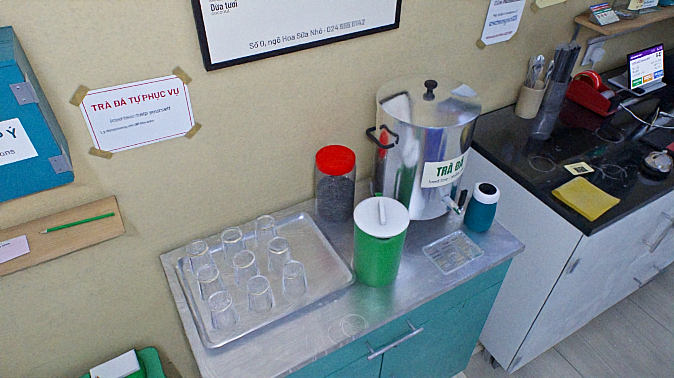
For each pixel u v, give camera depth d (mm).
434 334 1343
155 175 1059
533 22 1417
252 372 968
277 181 1269
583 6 1497
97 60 847
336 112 1226
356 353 1140
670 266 2218
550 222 1278
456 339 1475
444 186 1136
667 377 1797
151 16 849
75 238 934
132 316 1299
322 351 1007
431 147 1040
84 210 995
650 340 1917
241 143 1128
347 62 1144
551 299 1377
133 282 1223
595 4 1524
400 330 1194
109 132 939
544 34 1481
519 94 1615
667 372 1812
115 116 926
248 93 1053
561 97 1540
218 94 1016
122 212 1074
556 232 1271
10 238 931
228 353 999
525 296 1474
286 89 1100
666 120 1552
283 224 1289
